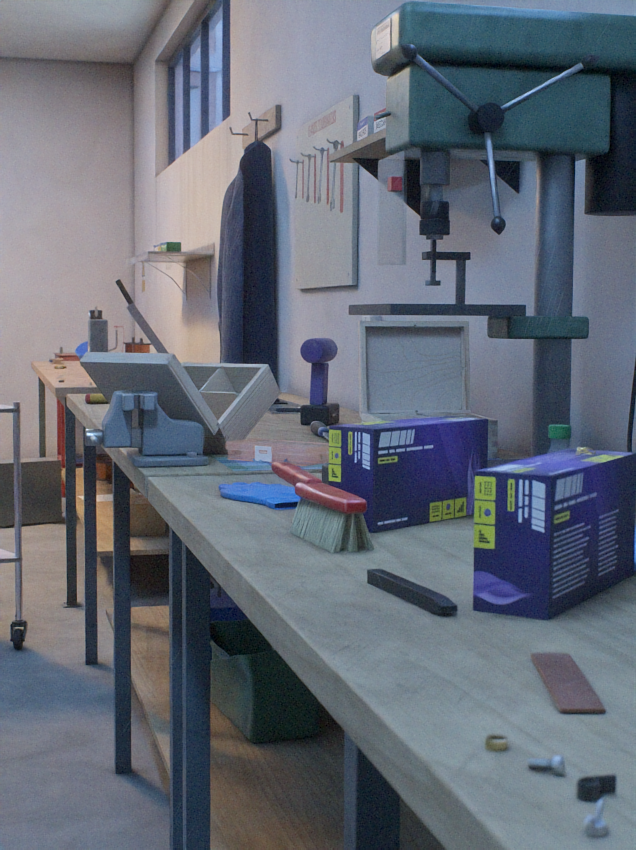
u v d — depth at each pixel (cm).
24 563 619.1
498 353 266.5
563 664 98.2
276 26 465.1
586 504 121.6
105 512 632.7
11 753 350.9
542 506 114.2
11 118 899.1
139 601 538.2
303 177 420.7
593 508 123.3
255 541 153.9
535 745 81.1
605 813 70.0
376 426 163.0
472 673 97.4
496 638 108.1
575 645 105.9
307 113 422.0
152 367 235.8
